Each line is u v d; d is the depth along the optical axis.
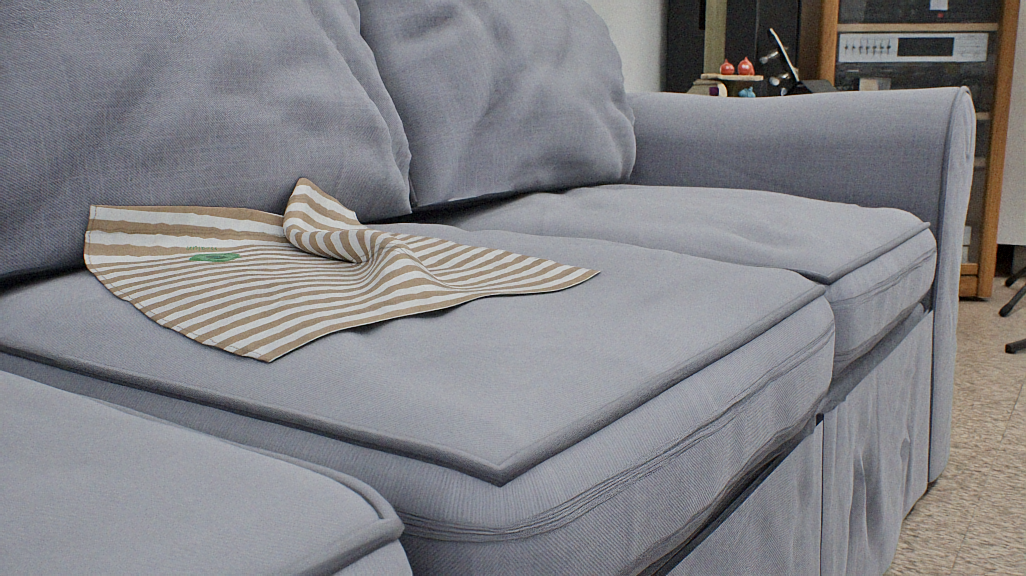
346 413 0.441
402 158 0.972
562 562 0.407
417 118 1.088
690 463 0.506
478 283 0.665
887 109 1.348
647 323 0.568
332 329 0.505
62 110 0.647
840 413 0.891
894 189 1.328
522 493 0.395
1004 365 2.111
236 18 0.760
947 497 1.384
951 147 1.290
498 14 1.140
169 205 0.697
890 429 1.085
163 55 0.701
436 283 0.600
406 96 1.088
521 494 0.395
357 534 0.318
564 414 0.446
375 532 0.323
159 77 0.695
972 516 1.318
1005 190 3.154
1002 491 1.406
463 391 0.445
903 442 1.180
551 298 0.613
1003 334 2.408
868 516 1.050
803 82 2.166
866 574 1.038
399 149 0.961
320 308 0.545
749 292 0.693
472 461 0.392
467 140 1.093
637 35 2.441
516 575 0.395
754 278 0.726
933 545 1.230
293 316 0.532
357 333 0.515
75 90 0.652
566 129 1.164
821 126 1.386
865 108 1.368
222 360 0.505
